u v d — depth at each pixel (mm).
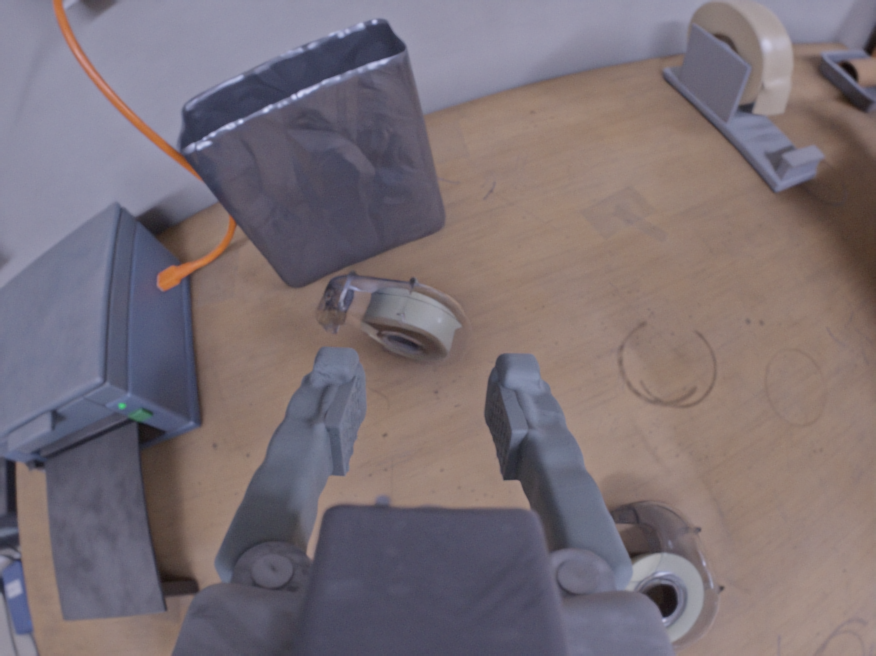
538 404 146
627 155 352
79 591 206
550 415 142
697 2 354
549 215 336
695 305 287
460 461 269
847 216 294
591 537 95
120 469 241
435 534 55
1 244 311
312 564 50
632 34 385
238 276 359
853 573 184
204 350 333
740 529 220
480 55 372
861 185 306
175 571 259
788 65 265
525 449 130
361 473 275
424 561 51
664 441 253
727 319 278
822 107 357
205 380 321
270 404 304
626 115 375
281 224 275
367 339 314
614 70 408
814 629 176
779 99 290
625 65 410
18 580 396
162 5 226
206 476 288
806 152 288
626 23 371
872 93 359
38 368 217
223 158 213
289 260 306
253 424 300
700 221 314
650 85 391
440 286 323
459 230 342
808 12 372
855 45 434
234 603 60
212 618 57
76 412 219
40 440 228
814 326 262
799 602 188
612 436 261
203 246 383
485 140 381
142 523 224
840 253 282
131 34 233
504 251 328
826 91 368
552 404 147
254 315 339
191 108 226
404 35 331
